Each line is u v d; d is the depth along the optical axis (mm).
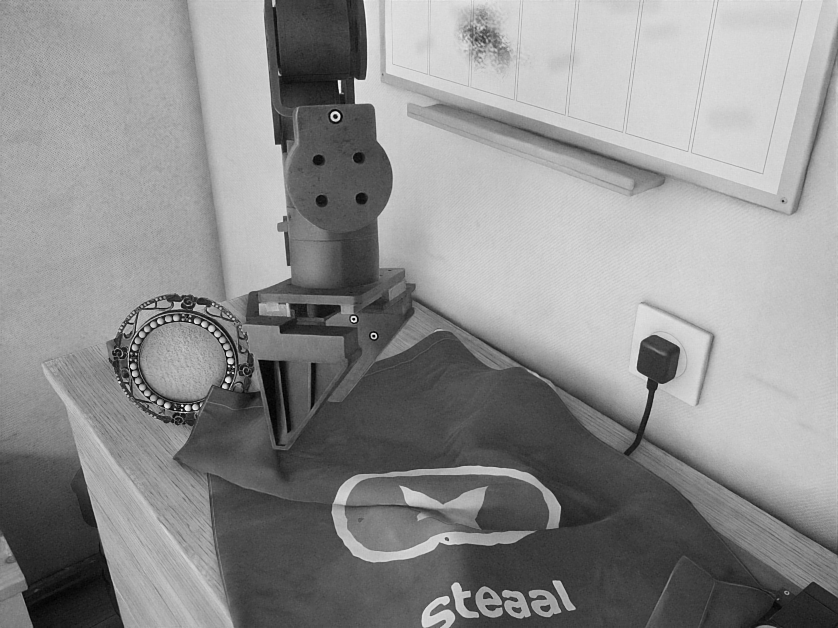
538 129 844
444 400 899
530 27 809
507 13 827
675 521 716
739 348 750
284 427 542
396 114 1047
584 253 865
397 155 1073
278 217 1402
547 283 924
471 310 1053
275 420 548
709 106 683
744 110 659
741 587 639
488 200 959
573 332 916
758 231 697
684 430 833
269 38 503
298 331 513
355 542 714
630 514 720
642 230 795
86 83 1362
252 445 799
